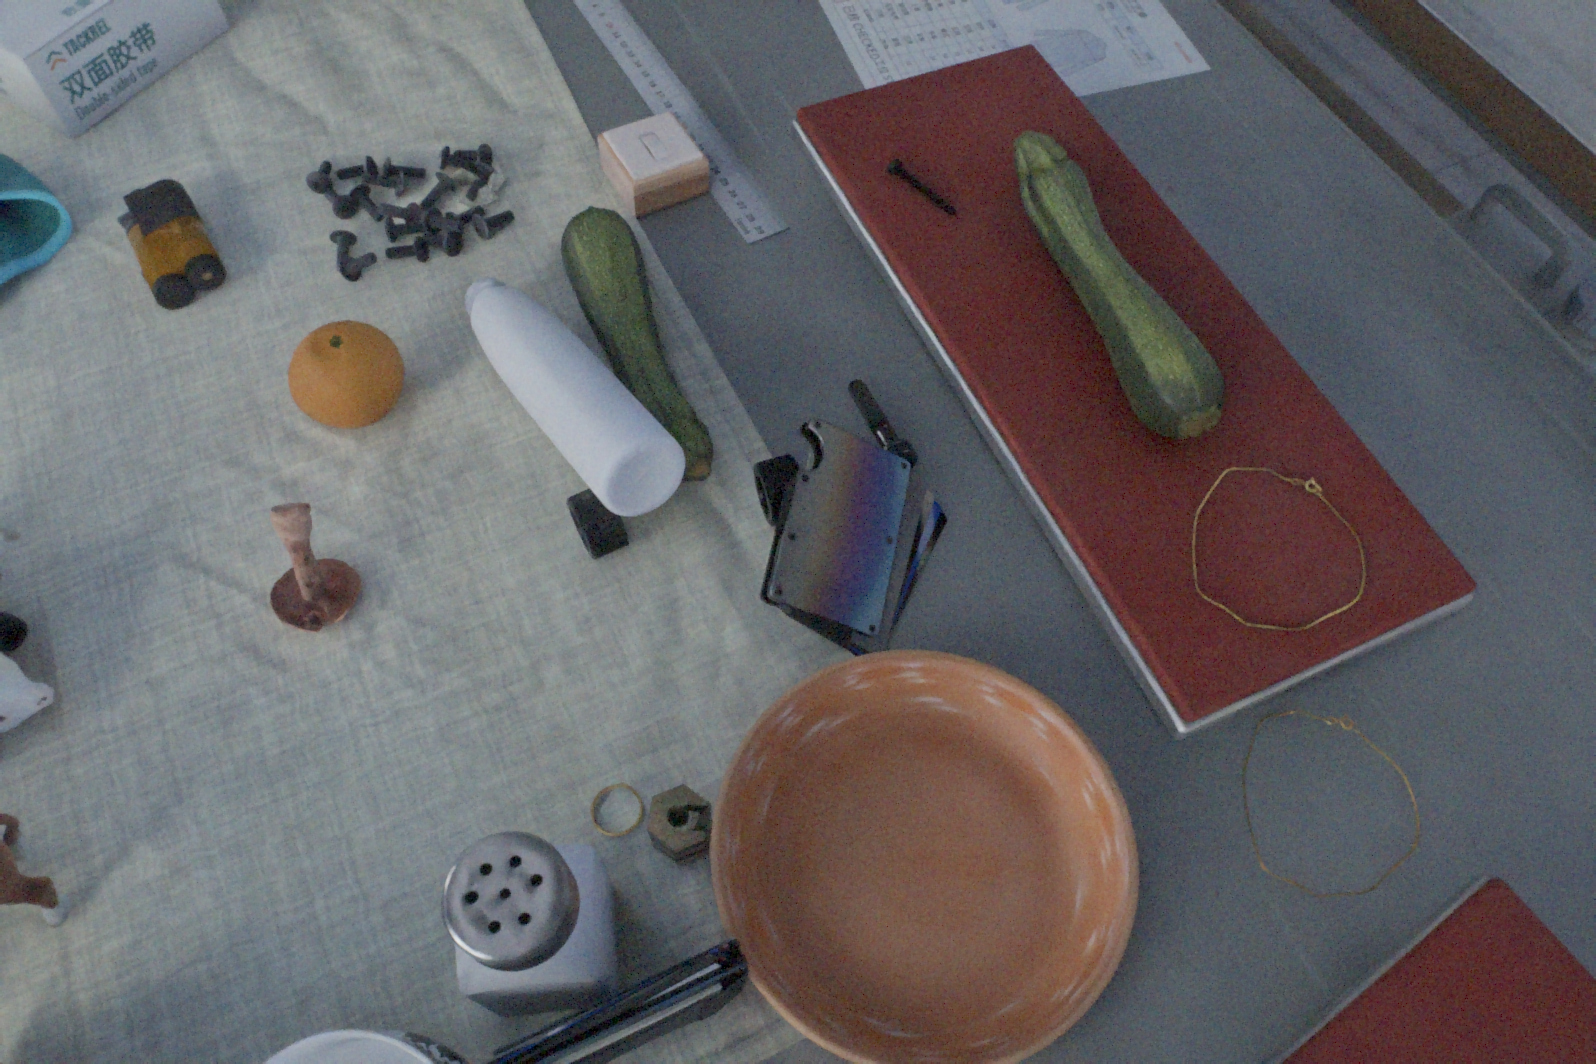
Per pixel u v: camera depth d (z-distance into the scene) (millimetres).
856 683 461
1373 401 565
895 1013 411
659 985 353
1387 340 585
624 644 491
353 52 681
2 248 585
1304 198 635
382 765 461
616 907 435
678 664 486
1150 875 446
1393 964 398
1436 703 484
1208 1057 413
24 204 609
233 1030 410
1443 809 461
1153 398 476
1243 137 659
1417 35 734
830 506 487
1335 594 462
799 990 408
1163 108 670
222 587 500
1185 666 445
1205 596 460
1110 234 560
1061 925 428
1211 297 541
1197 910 440
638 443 458
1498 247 1021
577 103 663
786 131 653
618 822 452
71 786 454
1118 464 492
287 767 460
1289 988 426
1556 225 971
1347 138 661
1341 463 495
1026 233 559
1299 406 510
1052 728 452
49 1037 407
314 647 487
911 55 688
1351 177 645
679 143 610
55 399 550
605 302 544
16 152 635
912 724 466
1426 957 392
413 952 425
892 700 467
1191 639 451
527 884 345
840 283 596
